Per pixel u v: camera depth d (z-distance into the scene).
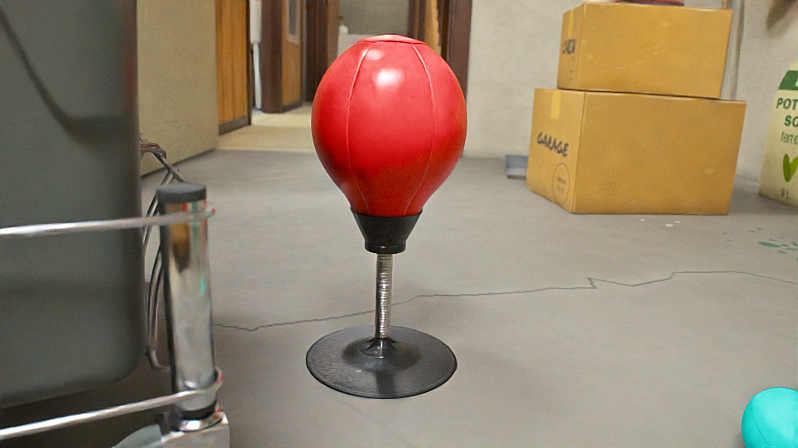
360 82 0.470
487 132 2.141
